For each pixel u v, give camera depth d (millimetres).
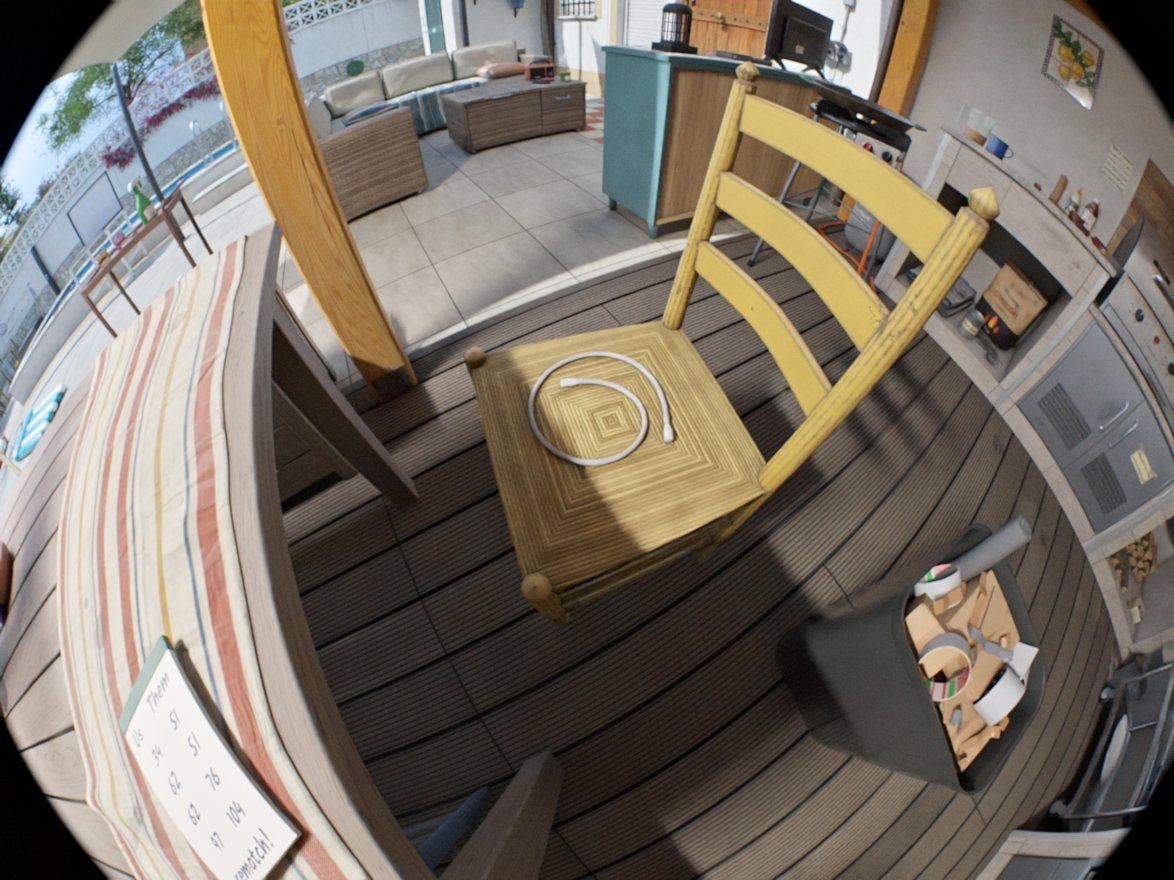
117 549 150
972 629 367
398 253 1575
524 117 2184
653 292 1410
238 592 155
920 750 329
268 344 284
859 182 281
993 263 1231
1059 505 955
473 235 1625
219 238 2026
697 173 1393
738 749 685
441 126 2651
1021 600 365
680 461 548
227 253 354
